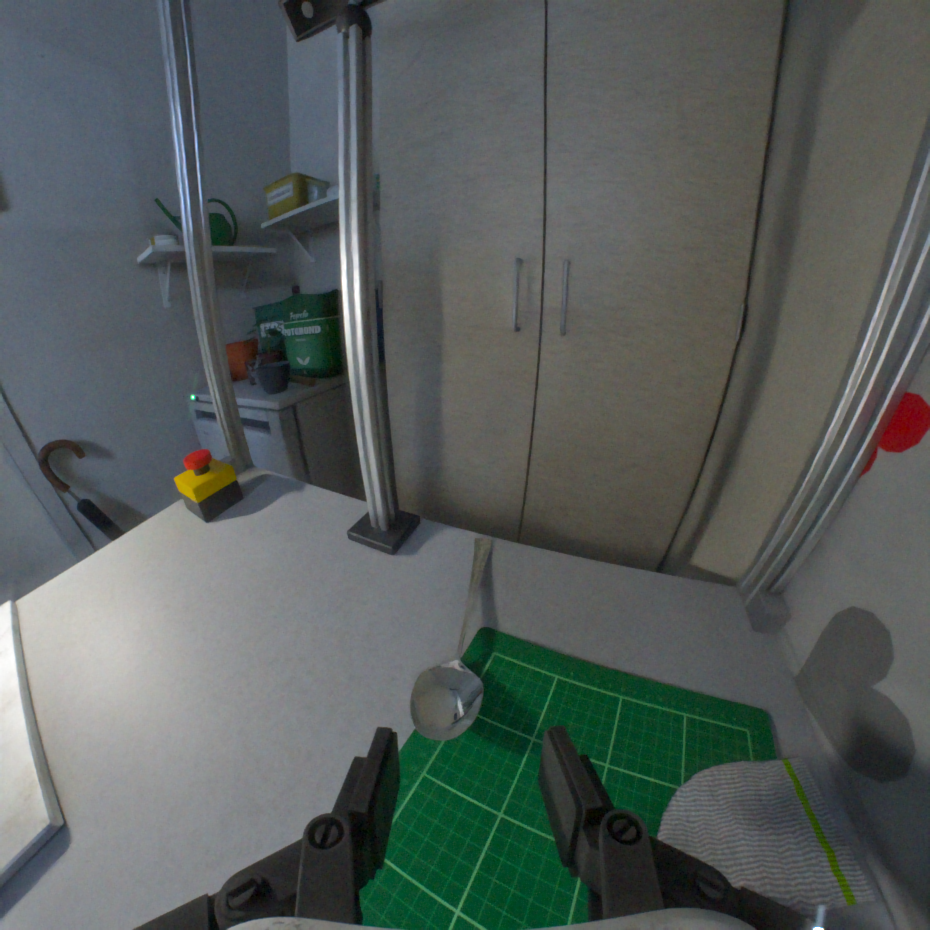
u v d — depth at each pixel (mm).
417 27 344
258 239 905
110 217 463
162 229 593
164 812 91
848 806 76
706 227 375
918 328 89
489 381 684
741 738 124
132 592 223
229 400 415
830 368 222
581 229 468
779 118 239
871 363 112
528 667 199
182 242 662
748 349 412
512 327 579
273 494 402
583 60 305
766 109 243
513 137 419
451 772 135
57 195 350
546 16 295
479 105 403
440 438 799
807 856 65
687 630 210
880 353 106
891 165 120
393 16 340
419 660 208
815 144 193
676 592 248
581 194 435
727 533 427
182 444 851
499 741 152
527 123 397
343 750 144
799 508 172
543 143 408
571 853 52
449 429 778
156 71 395
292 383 777
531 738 152
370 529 326
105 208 445
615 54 284
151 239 530
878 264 151
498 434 733
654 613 231
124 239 514
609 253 470
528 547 319
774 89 231
